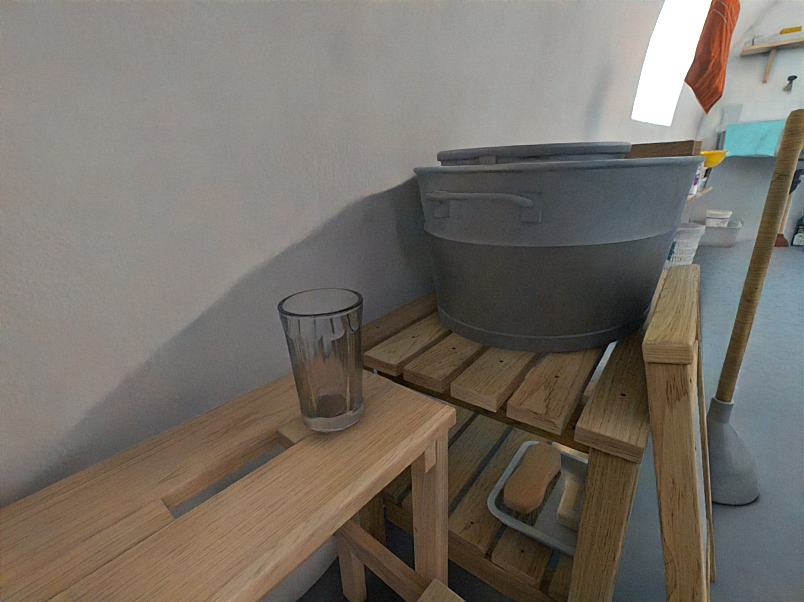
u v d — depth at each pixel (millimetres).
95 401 389
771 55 2771
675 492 385
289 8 477
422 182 561
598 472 396
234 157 459
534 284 490
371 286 700
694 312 408
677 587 411
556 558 728
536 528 617
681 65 2393
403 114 692
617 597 659
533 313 511
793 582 671
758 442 997
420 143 746
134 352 410
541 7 994
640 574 694
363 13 569
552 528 616
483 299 531
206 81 421
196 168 427
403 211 736
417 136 735
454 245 527
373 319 719
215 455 365
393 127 677
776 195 700
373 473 336
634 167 430
